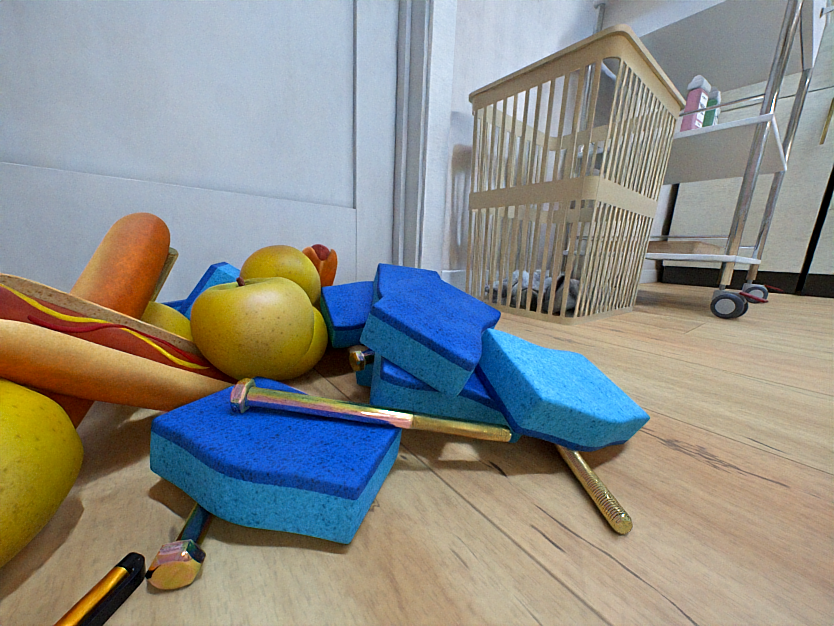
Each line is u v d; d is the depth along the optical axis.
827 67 1.256
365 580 0.113
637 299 0.976
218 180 0.528
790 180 1.358
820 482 0.177
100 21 0.415
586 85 0.877
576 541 0.133
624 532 0.136
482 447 0.194
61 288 0.431
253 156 0.552
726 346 0.462
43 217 0.409
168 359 0.168
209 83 0.496
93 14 0.410
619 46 0.448
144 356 0.156
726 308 0.690
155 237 0.190
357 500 0.118
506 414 0.169
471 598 0.109
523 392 0.162
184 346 0.194
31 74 0.389
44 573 0.110
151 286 0.191
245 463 0.118
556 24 0.849
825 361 0.411
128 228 0.180
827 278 1.343
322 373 0.295
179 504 0.142
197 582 0.110
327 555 0.121
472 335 0.184
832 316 0.814
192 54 0.477
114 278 0.172
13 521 0.096
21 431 0.102
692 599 0.112
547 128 0.532
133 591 0.105
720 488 0.168
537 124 0.545
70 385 0.130
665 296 1.100
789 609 0.110
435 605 0.106
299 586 0.110
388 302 0.178
